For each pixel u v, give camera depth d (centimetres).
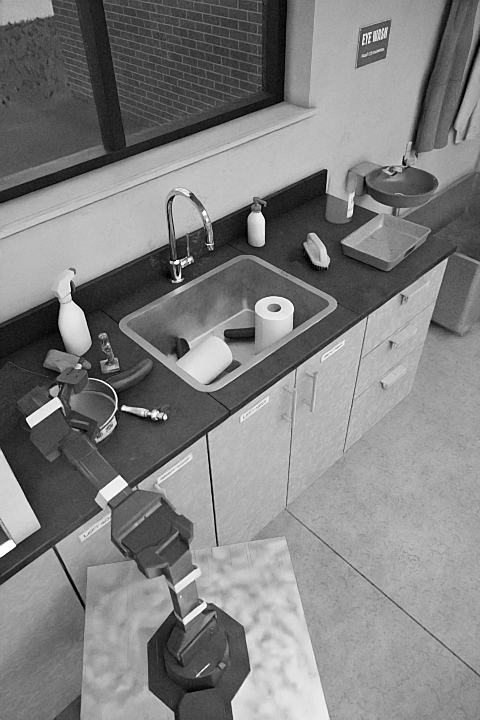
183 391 144.9
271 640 111.7
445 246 195.1
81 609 139.0
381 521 213.6
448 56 236.8
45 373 151.6
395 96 234.7
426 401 260.0
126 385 143.4
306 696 104.0
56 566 122.3
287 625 113.8
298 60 192.6
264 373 149.2
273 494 192.3
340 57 198.2
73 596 133.3
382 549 204.9
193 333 193.9
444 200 314.6
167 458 129.9
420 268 185.1
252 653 110.0
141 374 146.0
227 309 201.0
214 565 124.0
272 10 185.7
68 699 158.5
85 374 103.3
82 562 128.8
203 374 168.8
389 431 247.0
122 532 83.0
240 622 114.5
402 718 164.5
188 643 96.9
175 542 82.0
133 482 124.8
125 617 115.9
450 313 280.3
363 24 198.2
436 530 210.1
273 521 214.9
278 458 179.9
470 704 166.8
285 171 207.8
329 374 175.7
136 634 113.3
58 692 152.1
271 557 125.0
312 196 224.1
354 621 185.9
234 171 188.7
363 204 259.8
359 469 232.1
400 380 229.9
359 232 196.6
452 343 290.4
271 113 196.7
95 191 153.2
